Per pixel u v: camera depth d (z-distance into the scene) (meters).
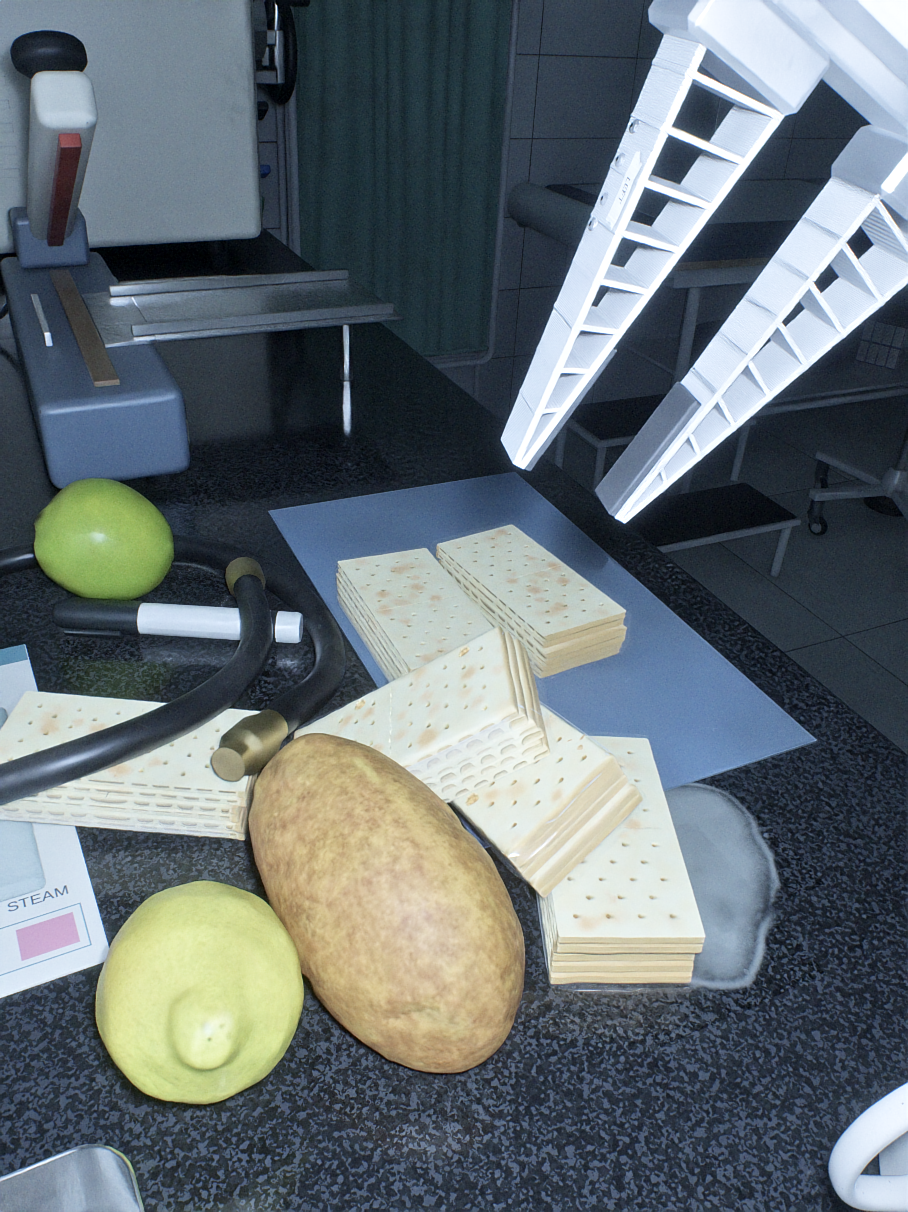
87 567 0.494
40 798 0.381
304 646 0.511
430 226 2.319
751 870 0.396
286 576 0.539
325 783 0.320
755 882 0.392
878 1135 0.231
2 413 0.744
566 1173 0.291
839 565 2.362
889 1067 0.325
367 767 0.326
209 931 0.277
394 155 2.190
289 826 0.317
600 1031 0.332
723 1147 0.300
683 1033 0.333
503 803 0.353
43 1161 0.252
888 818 0.426
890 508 2.459
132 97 1.025
